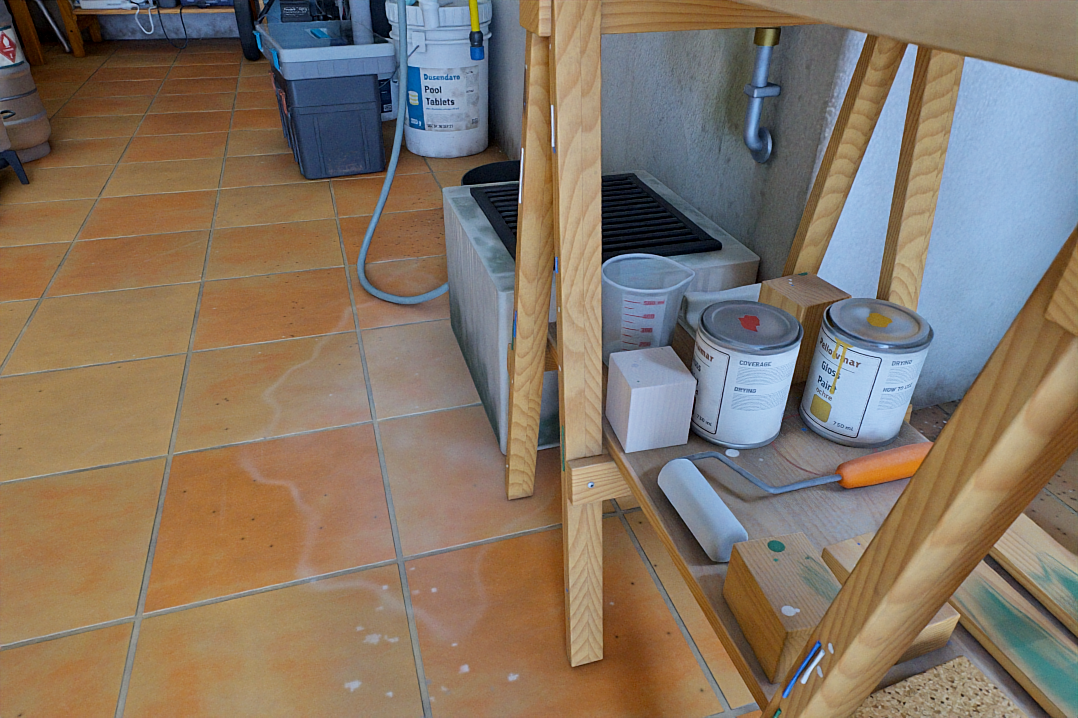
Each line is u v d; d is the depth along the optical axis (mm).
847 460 717
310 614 920
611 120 1603
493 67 2552
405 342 1475
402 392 1327
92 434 1218
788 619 490
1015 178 1090
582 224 648
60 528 1041
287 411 1276
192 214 2037
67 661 865
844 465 673
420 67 2338
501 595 947
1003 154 1059
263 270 1746
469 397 1316
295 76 2101
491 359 1142
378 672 853
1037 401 222
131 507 1076
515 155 2427
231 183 2254
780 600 503
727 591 567
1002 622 547
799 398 805
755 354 670
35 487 1111
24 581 963
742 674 534
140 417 1258
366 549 1011
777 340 677
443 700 825
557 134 613
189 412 1271
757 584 515
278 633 897
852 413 716
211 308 1585
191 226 1965
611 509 1080
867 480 671
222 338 1480
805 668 365
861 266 1096
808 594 508
